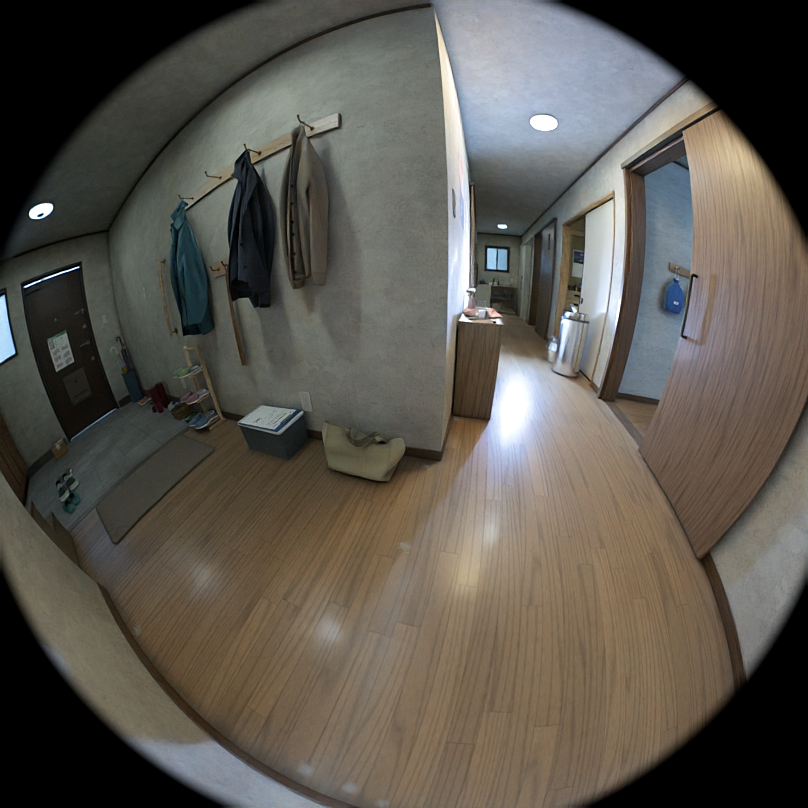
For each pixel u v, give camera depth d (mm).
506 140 1334
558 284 3002
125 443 1280
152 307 1366
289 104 498
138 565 536
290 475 1143
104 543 534
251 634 477
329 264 903
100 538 543
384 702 354
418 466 1208
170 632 374
